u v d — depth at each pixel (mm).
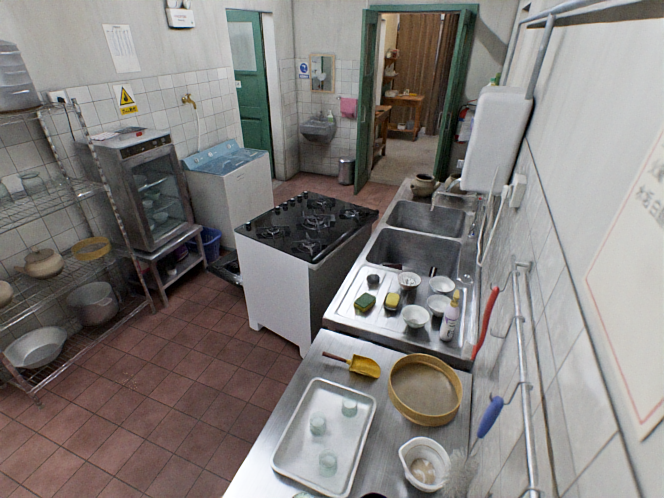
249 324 2615
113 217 2461
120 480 1705
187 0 2785
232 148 3620
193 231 2822
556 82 959
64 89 2133
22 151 1998
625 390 336
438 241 2055
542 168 897
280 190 4804
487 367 1003
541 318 621
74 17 2108
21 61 1660
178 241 2687
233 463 1777
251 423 1958
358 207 2313
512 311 851
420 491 910
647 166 386
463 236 2049
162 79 2774
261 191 3638
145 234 2426
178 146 3071
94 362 2305
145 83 2640
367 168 4984
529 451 423
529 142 1170
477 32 3749
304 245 1939
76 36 2140
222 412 2013
